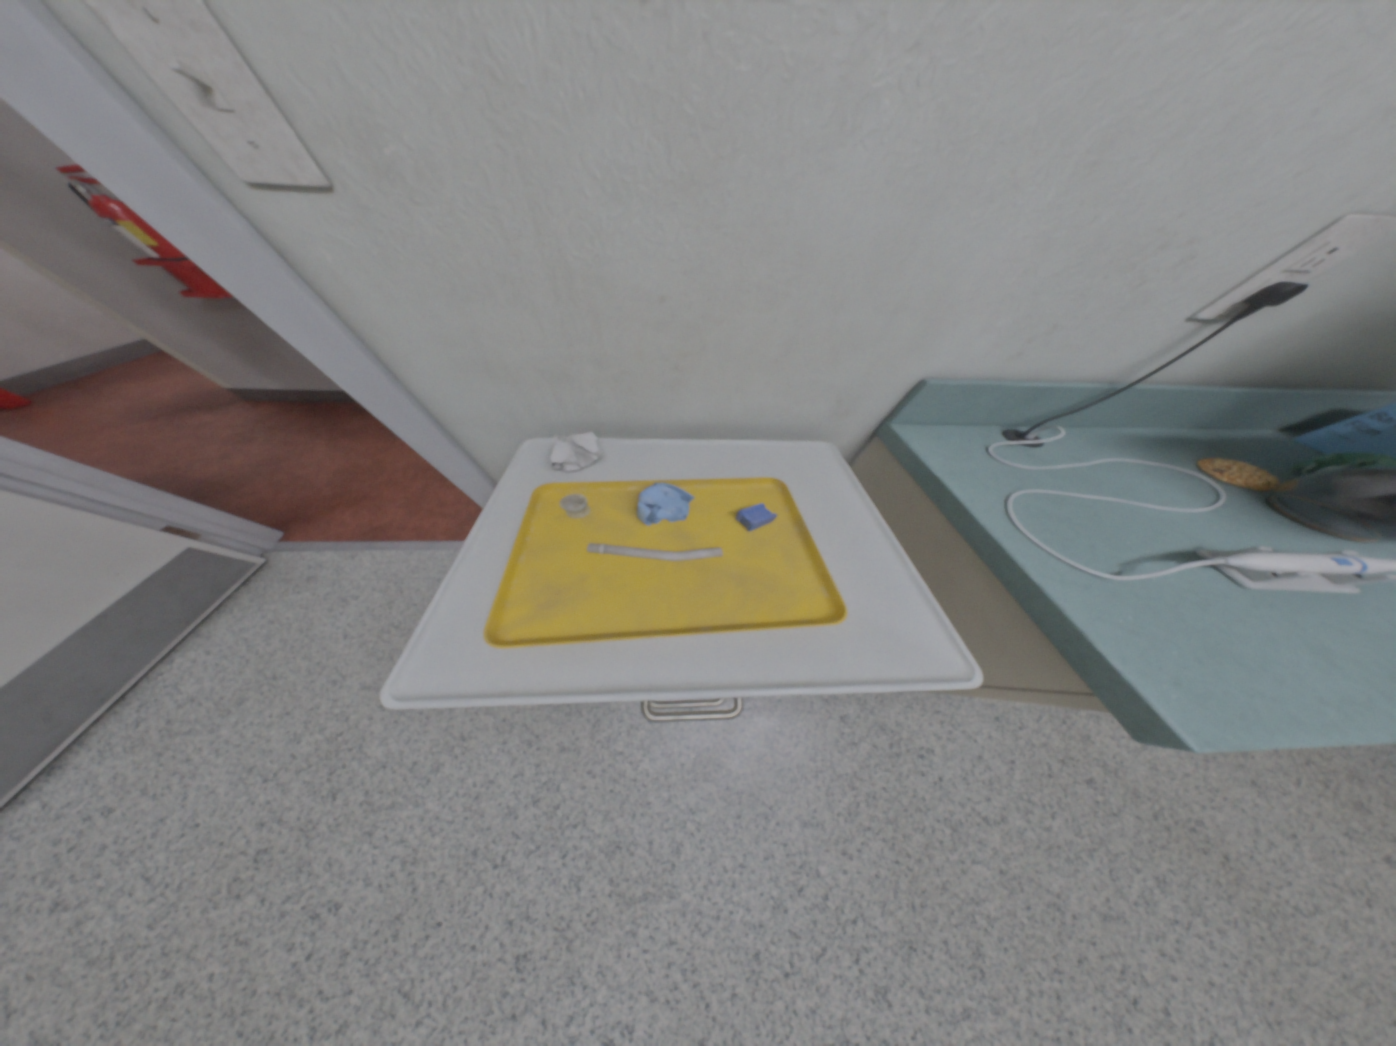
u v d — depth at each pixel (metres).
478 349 0.406
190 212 0.268
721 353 0.421
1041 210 0.293
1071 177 0.273
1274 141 0.257
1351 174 0.276
